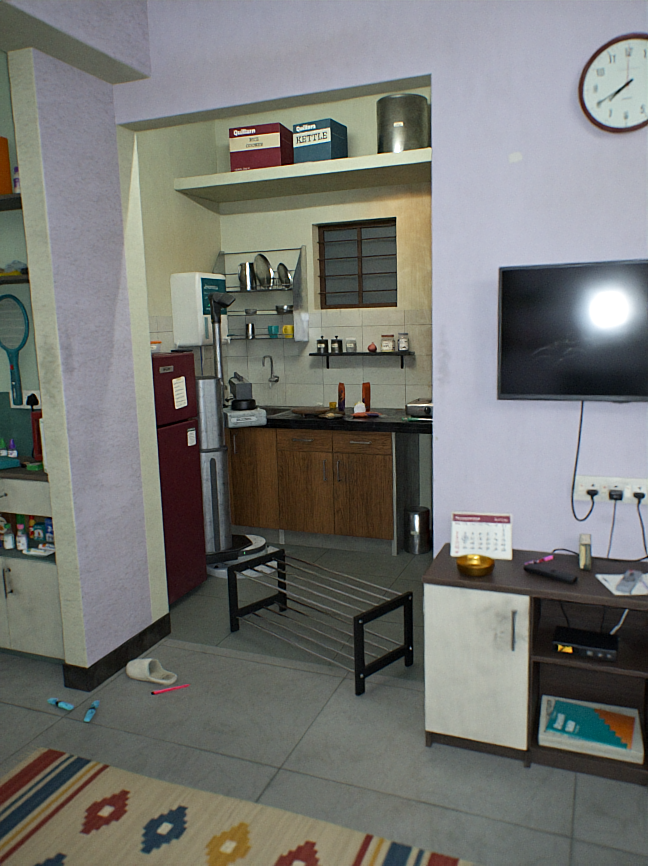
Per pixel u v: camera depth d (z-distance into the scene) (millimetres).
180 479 3485
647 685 2218
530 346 2181
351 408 4684
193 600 3588
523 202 2242
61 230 2507
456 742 2297
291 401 4919
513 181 2243
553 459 2334
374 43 2338
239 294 4940
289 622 3293
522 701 2138
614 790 2075
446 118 2290
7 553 2955
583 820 1956
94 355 2689
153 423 3057
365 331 4633
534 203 2230
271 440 4353
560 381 2164
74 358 2588
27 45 2340
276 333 4696
